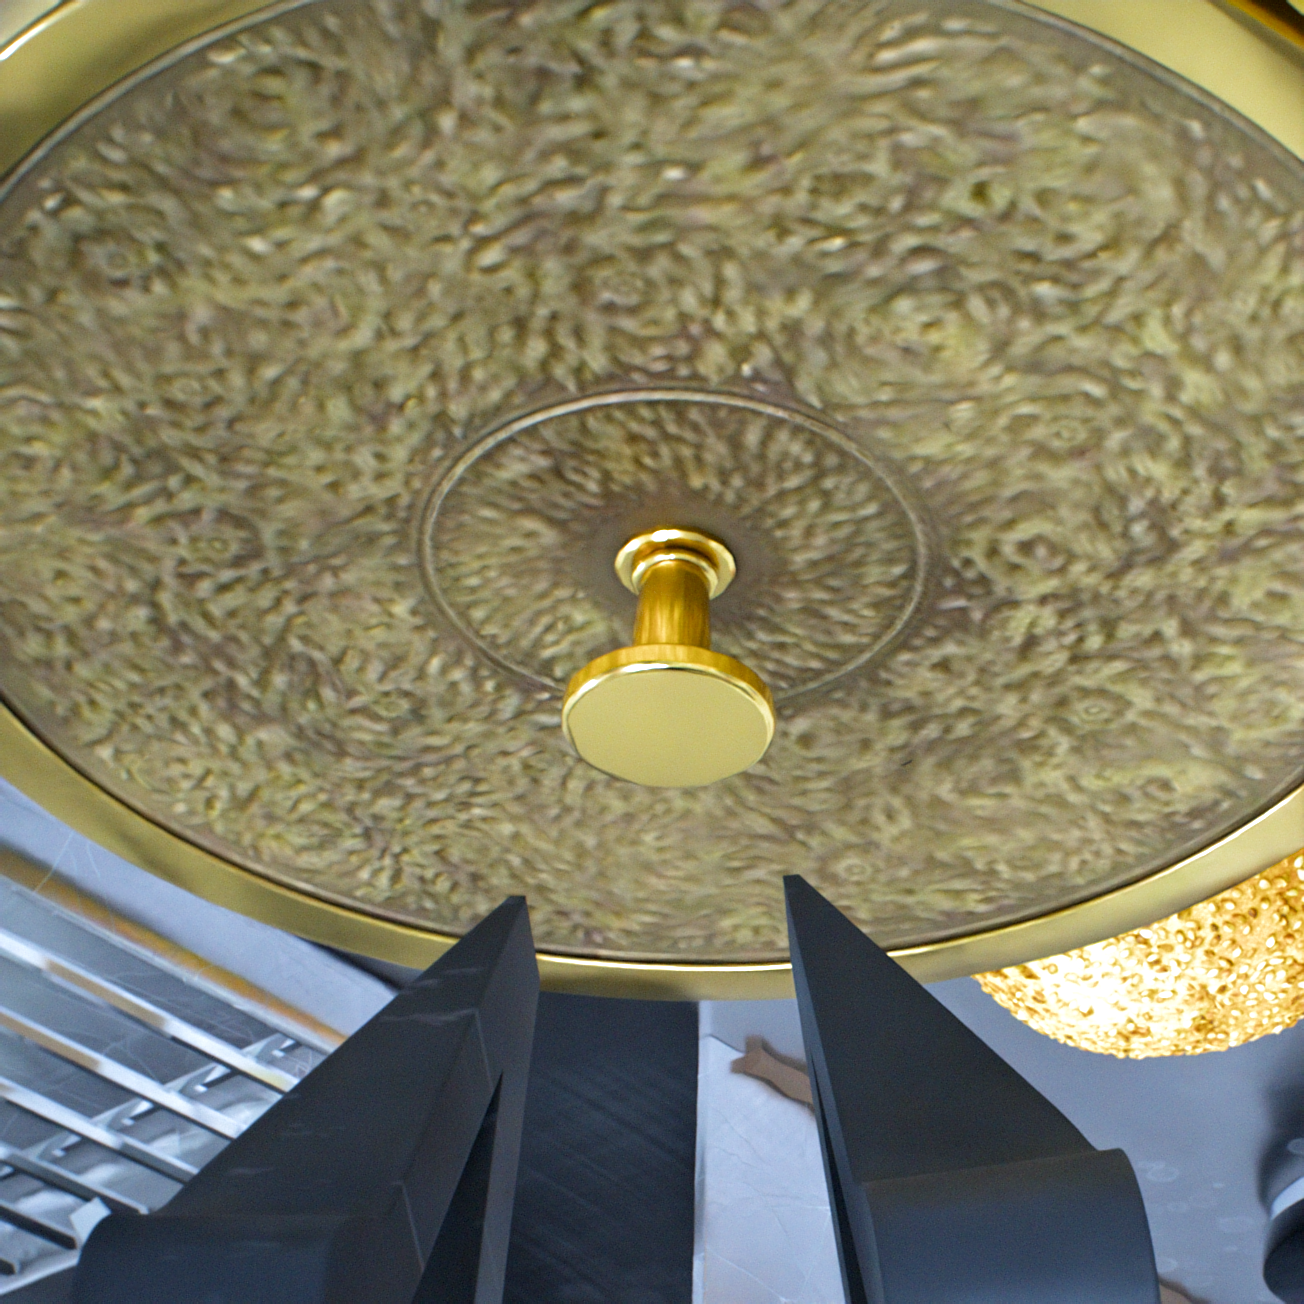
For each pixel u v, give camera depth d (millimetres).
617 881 371
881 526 307
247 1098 514
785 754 346
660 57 247
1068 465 298
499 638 324
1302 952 418
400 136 254
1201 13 241
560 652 326
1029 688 334
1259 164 259
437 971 241
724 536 308
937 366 284
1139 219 265
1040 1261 188
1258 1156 552
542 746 343
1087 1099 529
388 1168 212
